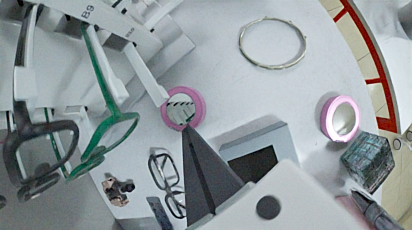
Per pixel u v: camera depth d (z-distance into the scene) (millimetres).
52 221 162
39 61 79
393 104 146
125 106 230
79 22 199
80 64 125
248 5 184
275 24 177
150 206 264
